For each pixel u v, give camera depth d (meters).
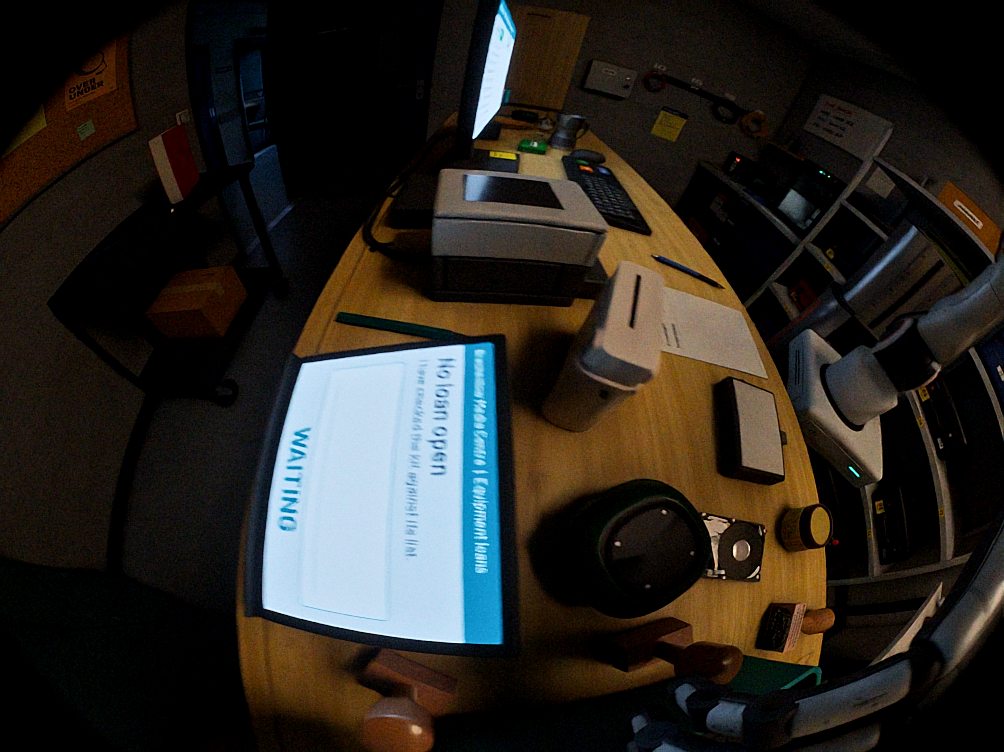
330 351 0.305
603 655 0.193
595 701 0.161
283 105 1.251
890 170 0.422
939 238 0.363
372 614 0.158
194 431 1.069
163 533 0.825
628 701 0.151
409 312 0.343
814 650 0.177
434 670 0.175
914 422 0.805
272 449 0.227
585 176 0.601
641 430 0.305
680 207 2.238
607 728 0.115
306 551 0.183
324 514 0.195
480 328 0.343
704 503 0.273
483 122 0.431
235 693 0.291
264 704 0.124
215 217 1.213
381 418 0.227
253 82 2.733
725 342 0.395
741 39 0.575
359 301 0.343
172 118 0.528
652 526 0.198
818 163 1.082
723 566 0.234
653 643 0.175
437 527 0.184
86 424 0.656
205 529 0.888
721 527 0.254
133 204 0.636
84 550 0.508
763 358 0.397
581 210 0.277
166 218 0.590
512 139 0.790
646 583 0.179
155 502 0.877
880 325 0.400
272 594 0.167
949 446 0.435
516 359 0.328
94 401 0.701
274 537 0.189
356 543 0.183
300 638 0.171
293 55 0.844
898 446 0.891
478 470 0.199
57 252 0.364
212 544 0.866
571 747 0.097
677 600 0.221
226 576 0.818
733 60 0.805
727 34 0.583
